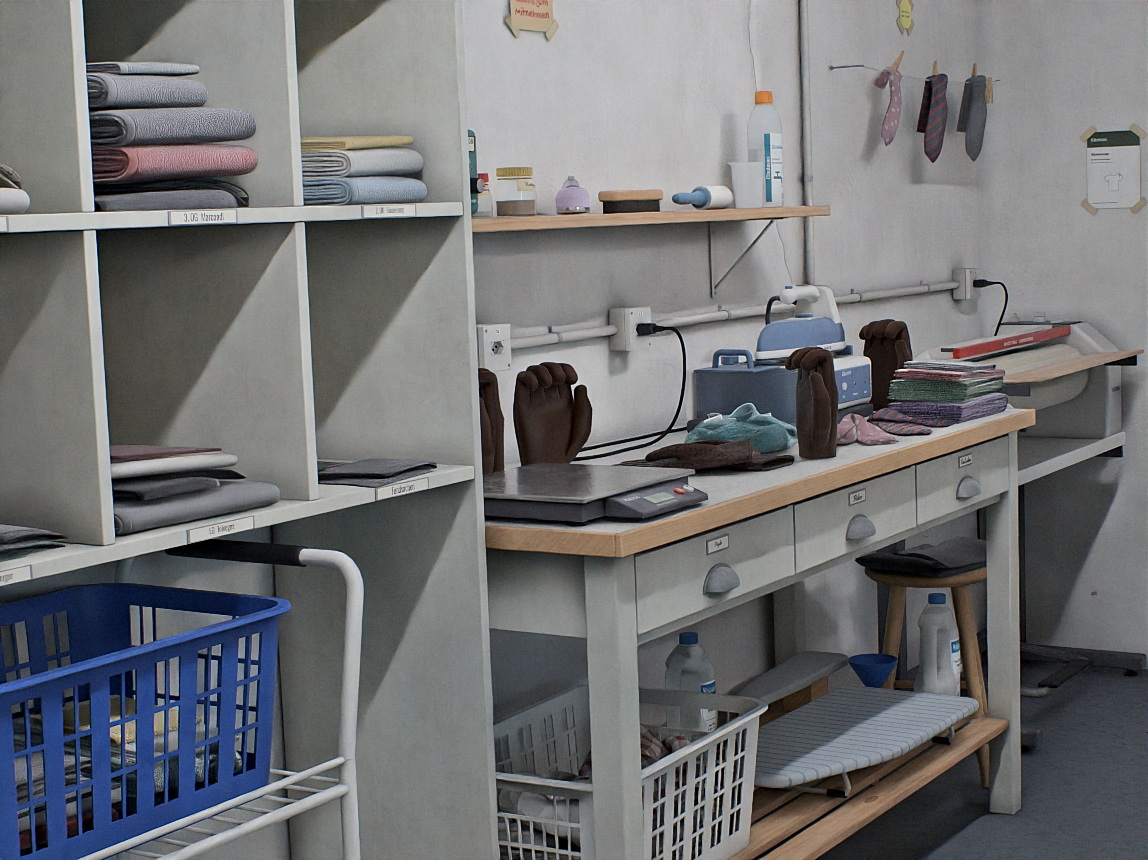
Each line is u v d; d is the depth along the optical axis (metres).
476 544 2.868
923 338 5.278
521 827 3.214
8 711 2.092
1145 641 5.516
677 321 4.104
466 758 2.923
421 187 2.810
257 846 3.079
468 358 2.838
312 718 3.078
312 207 2.535
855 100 4.881
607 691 2.857
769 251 4.512
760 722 4.244
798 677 4.216
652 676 4.104
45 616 2.696
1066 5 5.429
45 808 2.157
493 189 3.574
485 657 2.889
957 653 4.252
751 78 4.408
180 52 2.585
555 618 2.914
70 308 2.233
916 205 5.214
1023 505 5.589
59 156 2.216
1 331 2.299
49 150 2.223
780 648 4.521
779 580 3.315
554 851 3.074
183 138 2.352
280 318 2.543
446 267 2.841
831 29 4.753
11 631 2.645
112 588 2.648
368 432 2.953
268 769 2.478
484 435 3.252
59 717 2.157
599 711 2.869
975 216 5.582
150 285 2.661
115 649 2.648
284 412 2.558
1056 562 5.632
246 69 2.527
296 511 2.525
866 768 3.918
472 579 2.879
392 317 2.904
